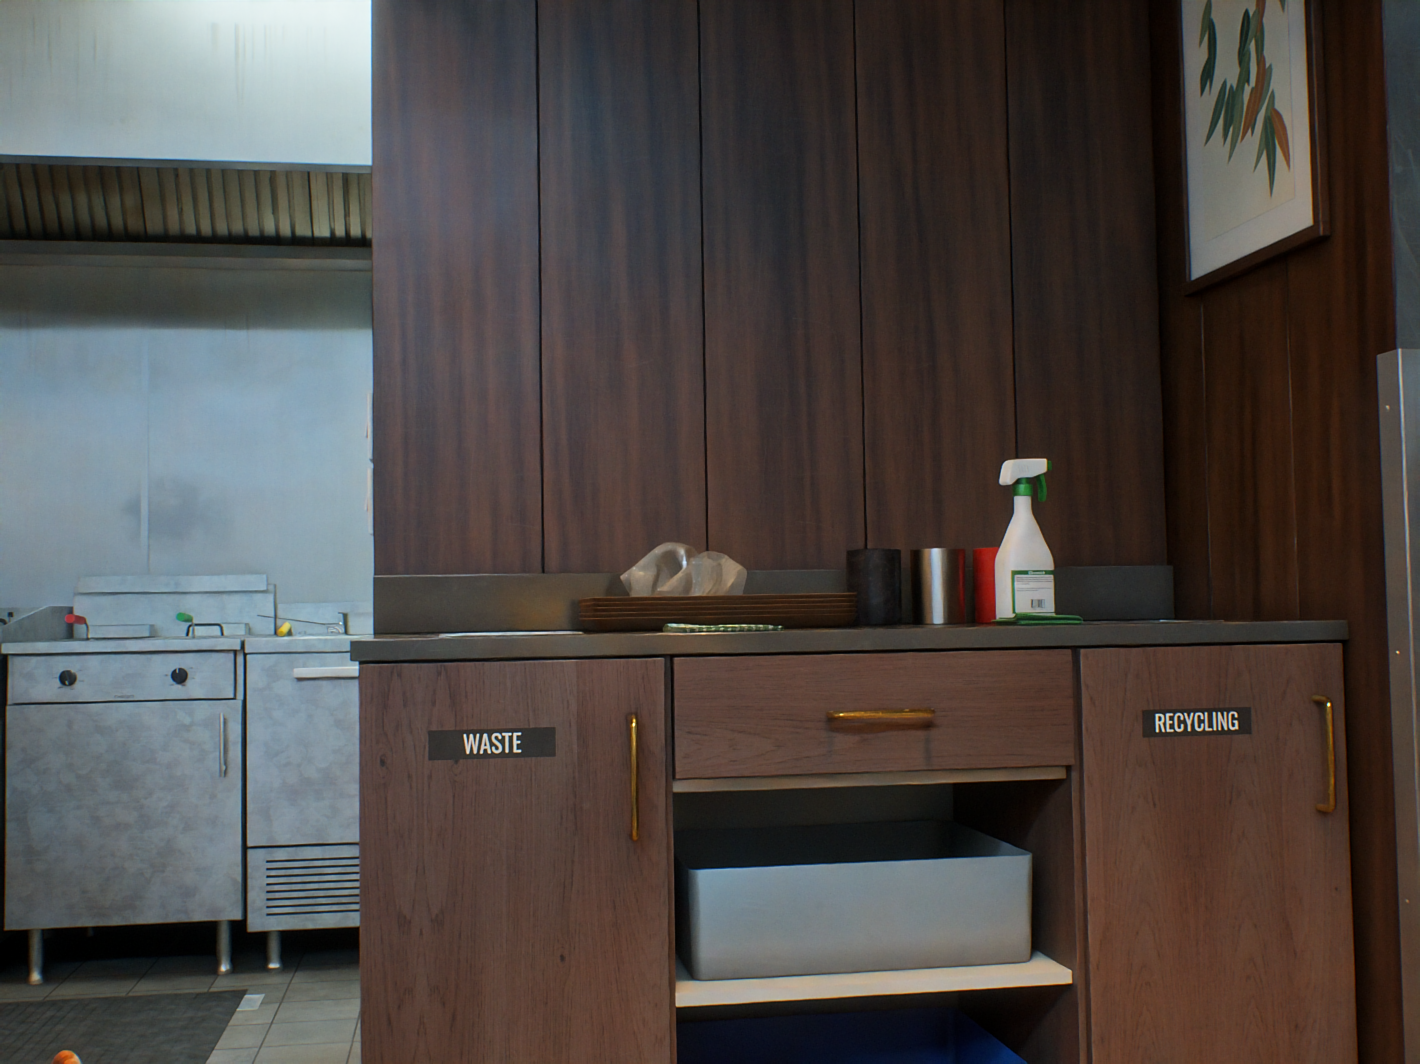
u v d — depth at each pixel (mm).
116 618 4730
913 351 2793
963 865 2249
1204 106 2676
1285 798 2241
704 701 2110
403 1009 2022
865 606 2608
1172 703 2221
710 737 2108
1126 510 2843
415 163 2665
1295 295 2410
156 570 4806
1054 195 2854
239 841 4068
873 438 2772
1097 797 2194
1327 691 2261
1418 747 2115
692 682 2109
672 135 2742
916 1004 2713
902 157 2810
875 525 2763
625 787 2086
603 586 2656
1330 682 2262
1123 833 2198
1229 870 2221
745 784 2152
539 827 2064
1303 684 2255
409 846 2035
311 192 4716
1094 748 2198
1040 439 2823
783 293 2759
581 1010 2060
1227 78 2595
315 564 4886
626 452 2697
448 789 2047
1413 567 2128
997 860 2257
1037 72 2862
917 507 2778
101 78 3700
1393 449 2157
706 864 2585
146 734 4045
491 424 2662
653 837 2088
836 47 2801
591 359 2696
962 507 2792
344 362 4935
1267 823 2234
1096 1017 2176
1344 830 2253
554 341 2687
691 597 2347
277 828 4059
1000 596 2457
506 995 2045
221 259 4757
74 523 4774
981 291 2820
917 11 2830
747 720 2118
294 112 3770
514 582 2631
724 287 2742
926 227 2810
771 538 2731
